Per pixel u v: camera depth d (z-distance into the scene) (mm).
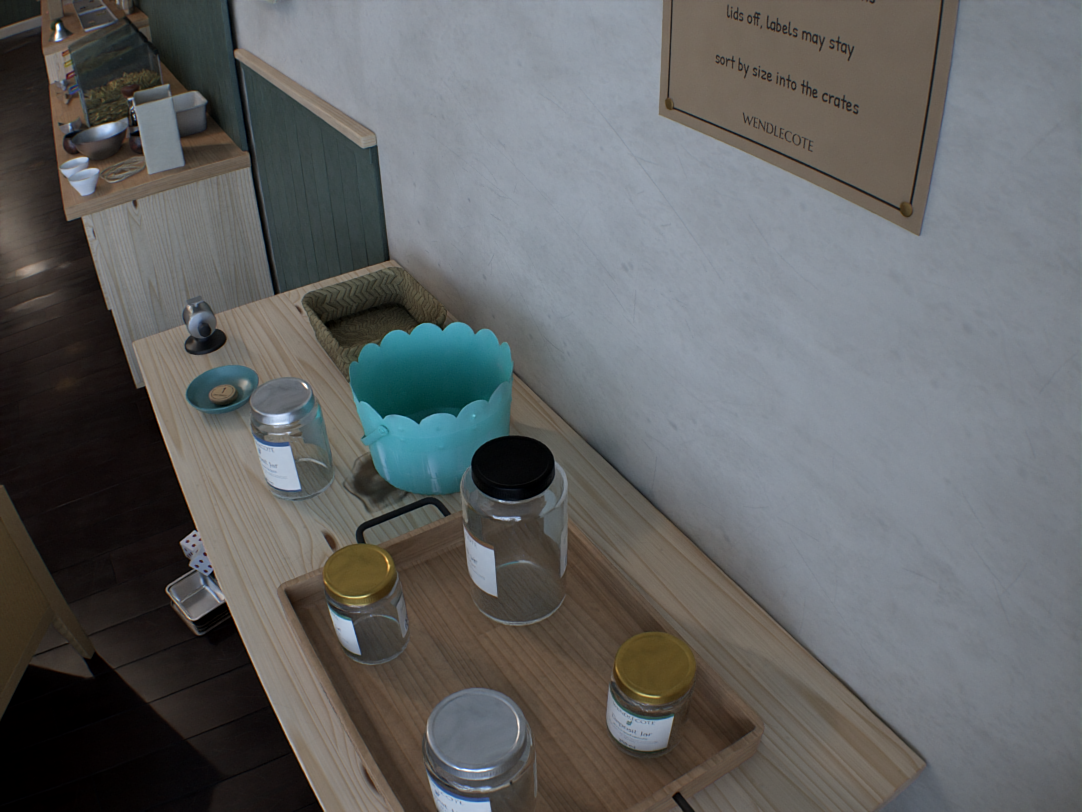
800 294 646
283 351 1216
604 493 967
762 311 693
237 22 1956
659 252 790
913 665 655
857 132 536
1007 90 424
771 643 787
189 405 1112
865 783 653
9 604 1384
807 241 619
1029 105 414
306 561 884
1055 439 474
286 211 2019
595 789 659
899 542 632
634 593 789
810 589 753
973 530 559
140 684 1630
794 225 626
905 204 521
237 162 2151
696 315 774
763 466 760
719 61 625
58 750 1470
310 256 1940
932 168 493
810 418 683
